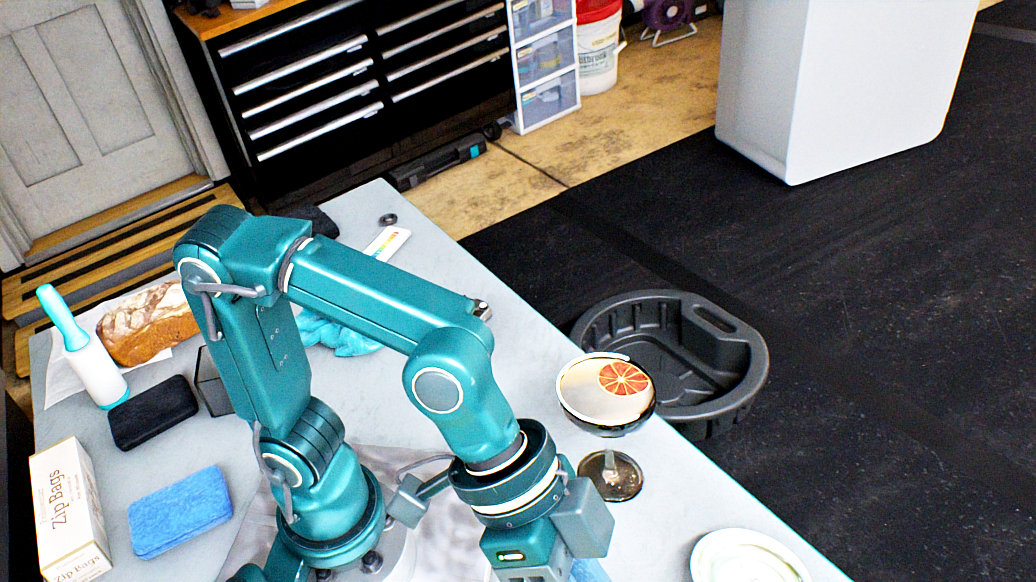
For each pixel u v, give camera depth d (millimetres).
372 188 1440
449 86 2871
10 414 1221
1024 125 2404
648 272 2299
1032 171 2235
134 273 2922
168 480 974
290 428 640
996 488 1549
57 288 2817
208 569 851
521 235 2613
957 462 1608
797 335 1969
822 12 2093
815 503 1609
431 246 1237
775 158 2424
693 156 2726
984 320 1869
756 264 2211
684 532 745
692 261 2289
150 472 994
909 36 2194
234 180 3160
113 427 1033
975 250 2051
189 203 3098
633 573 726
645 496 785
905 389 1771
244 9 2453
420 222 1302
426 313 461
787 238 2265
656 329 2063
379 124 2827
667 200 2560
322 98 2679
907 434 1682
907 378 1793
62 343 1288
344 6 2511
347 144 2813
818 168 2412
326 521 682
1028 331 1817
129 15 2835
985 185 2236
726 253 2279
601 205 2633
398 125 2864
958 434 1656
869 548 1514
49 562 851
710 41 3410
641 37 3579
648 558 734
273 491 697
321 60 2606
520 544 418
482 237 2663
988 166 2297
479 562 754
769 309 2062
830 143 2363
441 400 423
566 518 425
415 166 3041
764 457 1719
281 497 689
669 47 3469
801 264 2166
